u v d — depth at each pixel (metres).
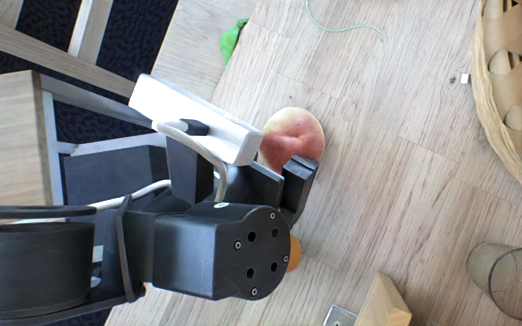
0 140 0.547
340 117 0.505
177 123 0.218
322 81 0.508
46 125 0.568
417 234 0.493
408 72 0.509
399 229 0.494
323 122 0.504
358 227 0.494
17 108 0.550
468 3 0.515
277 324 0.486
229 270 0.225
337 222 0.495
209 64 0.817
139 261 0.250
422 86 0.507
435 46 0.511
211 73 0.816
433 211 0.495
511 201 0.496
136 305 0.489
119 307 0.489
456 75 0.508
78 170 1.003
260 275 0.248
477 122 0.503
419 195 0.497
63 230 0.216
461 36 0.512
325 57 0.511
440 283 0.489
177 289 0.230
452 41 0.511
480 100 0.325
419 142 0.502
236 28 0.770
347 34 0.513
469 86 0.507
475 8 0.514
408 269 0.490
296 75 0.509
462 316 0.486
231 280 0.226
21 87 0.552
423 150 0.501
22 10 1.293
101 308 0.236
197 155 0.258
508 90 0.226
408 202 0.496
